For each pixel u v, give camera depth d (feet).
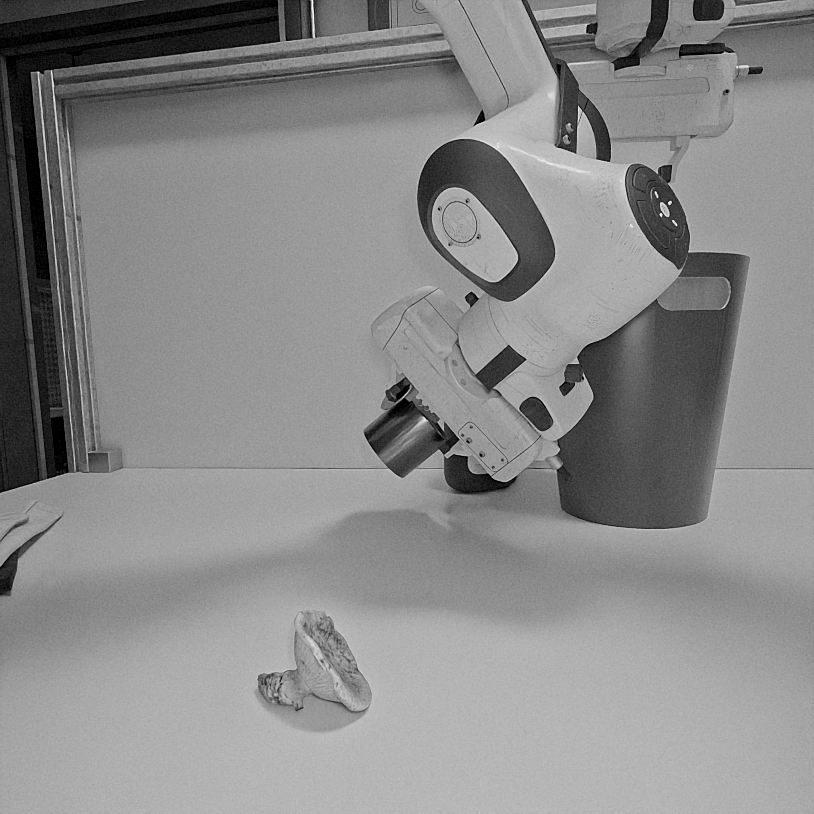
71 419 3.295
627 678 1.123
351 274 3.079
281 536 2.056
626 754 0.917
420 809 0.821
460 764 0.907
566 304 1.275
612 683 1.109
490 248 1.256
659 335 1.857
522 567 1.699
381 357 3.103
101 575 1.742
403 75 2.927
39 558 1.909
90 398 3.346
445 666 1.186
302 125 3.034
